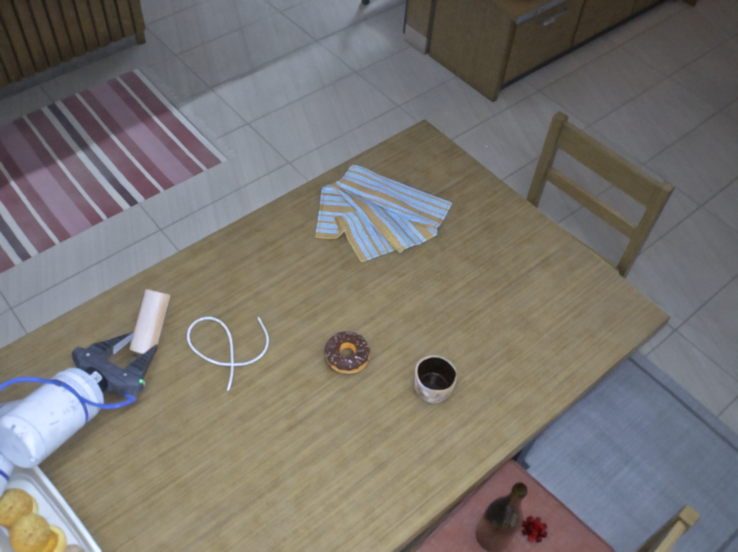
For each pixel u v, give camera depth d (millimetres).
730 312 2752
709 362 2613
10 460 1213
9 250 2790
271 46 3625
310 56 3588
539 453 2374
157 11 3773
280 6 3837
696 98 3520
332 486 1501
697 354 2632
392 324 1747
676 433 2434
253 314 1748
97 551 1274
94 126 3223
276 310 1758
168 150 3148
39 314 2628
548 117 3385
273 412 1597
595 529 2228
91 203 2950
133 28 3468
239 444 1549
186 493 1480
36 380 1229
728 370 2596
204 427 1569
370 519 1463
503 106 3418
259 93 3405
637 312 1795
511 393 1647
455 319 1762
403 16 3824
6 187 2985
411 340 1722
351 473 1520
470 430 1589
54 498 1345
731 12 3997
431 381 1652
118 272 2754
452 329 1745
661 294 2790
